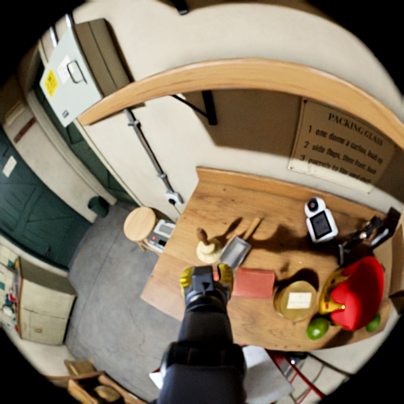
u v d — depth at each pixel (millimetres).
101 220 1832
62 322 835
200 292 143
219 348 63
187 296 146
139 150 623
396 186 132
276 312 286
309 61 123
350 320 106
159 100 365
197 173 576
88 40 108
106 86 257
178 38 178
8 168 518
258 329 272
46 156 983
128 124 458
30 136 684
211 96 303
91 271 1396
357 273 162
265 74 56
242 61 54
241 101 290
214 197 547
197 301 122
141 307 1090
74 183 1455
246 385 180
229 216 490
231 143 417
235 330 286
